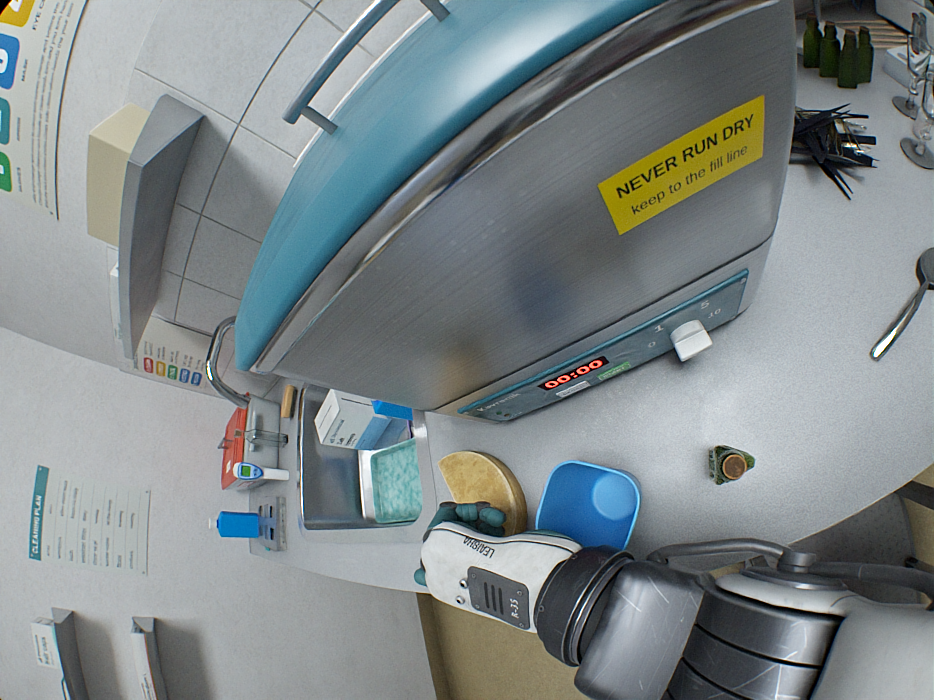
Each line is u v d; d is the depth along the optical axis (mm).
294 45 232
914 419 83
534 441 310
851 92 114
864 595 253
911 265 93
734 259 133
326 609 921
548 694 801
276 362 143
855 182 132
